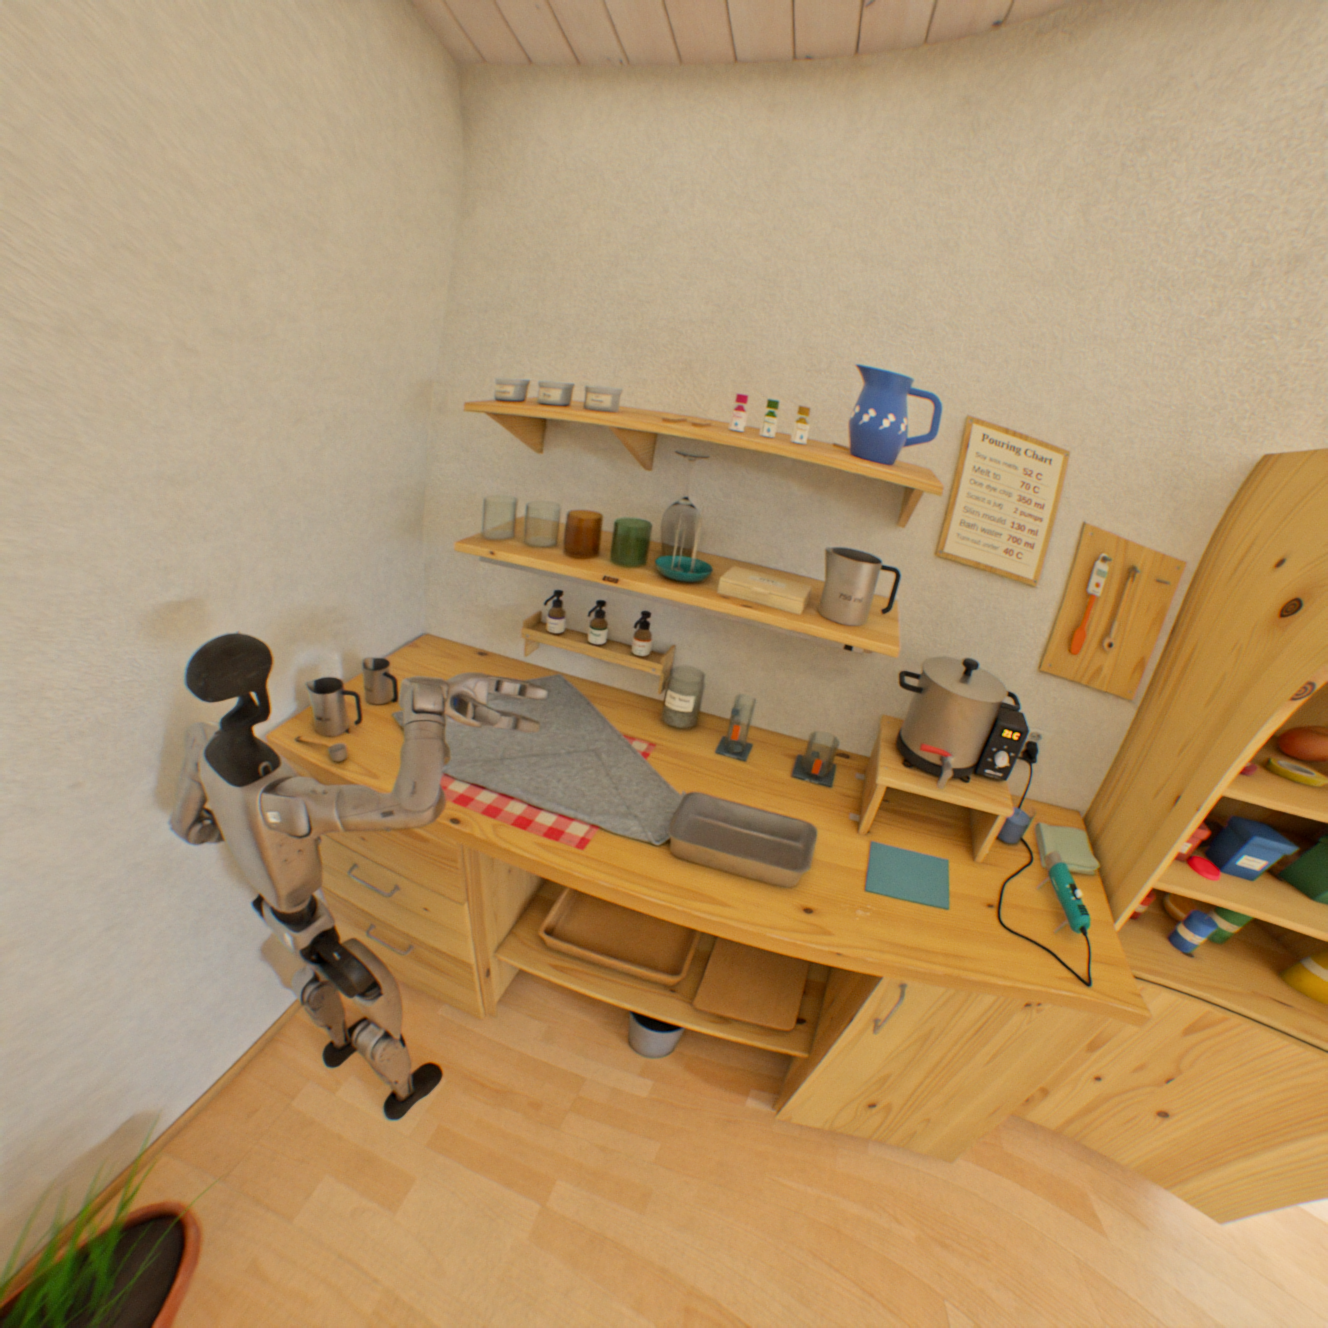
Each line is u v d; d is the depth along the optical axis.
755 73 0.931
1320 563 0.781
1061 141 0.855
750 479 1.314
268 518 1.067
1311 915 0.942
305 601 1.253
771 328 1.160
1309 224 0.834
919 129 0.895
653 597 1.180
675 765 1.359
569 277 1.221
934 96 0.875
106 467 0.725
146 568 0.818
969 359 1.058
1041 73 0.839
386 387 1.266
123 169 0.696
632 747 1.388
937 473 1.185
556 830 1.122
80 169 0.671
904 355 1.101
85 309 0.679
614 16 0.895
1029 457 1.091
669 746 1.420
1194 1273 1.231
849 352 1.135
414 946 1.418
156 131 0.717
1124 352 0.937
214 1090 1.190
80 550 0.724
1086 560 1.125
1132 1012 0.819
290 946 0.932
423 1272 1.011
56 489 0.688
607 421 1.058
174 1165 1.112
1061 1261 1.175
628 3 0.870
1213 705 0.908
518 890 1.544
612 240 1.155
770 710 1.524
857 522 1.282
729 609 1.137
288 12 0.828
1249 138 0.819
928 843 1.215
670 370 1.261
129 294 0.707
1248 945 1.157
